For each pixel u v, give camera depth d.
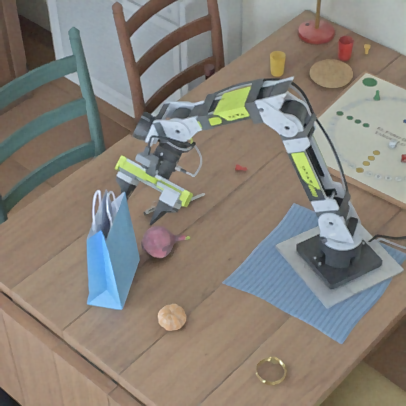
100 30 3.374
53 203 2.329
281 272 2.161
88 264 2.011
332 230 2.078
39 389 2.265
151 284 2.142
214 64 2.978
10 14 3.511
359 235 2.111
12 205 2.573
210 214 2.294
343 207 2.056
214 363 1.989
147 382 1.958
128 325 2.062
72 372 2.048
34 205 2.325
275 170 2.399
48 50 4.061
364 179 2.354
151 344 2.026
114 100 3.557
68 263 2.191
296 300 2.103
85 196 2.344
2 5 3.471
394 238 2.219
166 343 2.027
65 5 3.439
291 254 2.186
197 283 2.143
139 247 2.222
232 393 1.936
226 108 1.953
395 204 2.302
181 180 2.379
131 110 3.514
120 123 3.716
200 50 3.153
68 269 2.178
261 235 2.243
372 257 2.155
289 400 1.922
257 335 2.038
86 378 2.010
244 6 3.101
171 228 2.263
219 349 2.014
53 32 3.593
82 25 3.426
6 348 2.269
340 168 2.047
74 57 2.524
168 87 2.870
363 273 2.136
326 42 2.775
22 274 2.169
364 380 2.329
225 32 3.117
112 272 2.014
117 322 2.068
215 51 2.952
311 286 2.118
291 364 1.984
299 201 2.321
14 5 3.506
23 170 3.535
